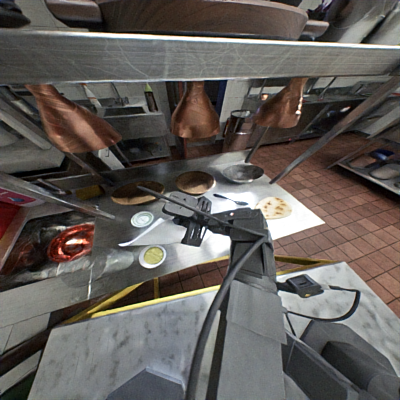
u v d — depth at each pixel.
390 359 0.250
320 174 1.987
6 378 0.584
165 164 0.603
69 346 0.257
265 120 0.328
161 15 0.103
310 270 0.354
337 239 1.277
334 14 0.173
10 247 0.409
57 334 0.268
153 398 0.215
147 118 1.368
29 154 0.616
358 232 1.331
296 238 1.280
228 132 1.803
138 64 0.113
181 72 0.127
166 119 1.891
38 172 0.666
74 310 0.897
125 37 0.098
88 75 0.111
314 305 0.304
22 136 0.895
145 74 0.121
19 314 0.304
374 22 0.169
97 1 0.108
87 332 0.271
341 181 1.877
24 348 0.586
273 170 2.042
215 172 0.682
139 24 0.109
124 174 0.589
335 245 1.238
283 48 0.131
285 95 0.289
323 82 2.030
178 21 0.106
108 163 1.319
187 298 0.310
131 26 0.111
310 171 2.037
